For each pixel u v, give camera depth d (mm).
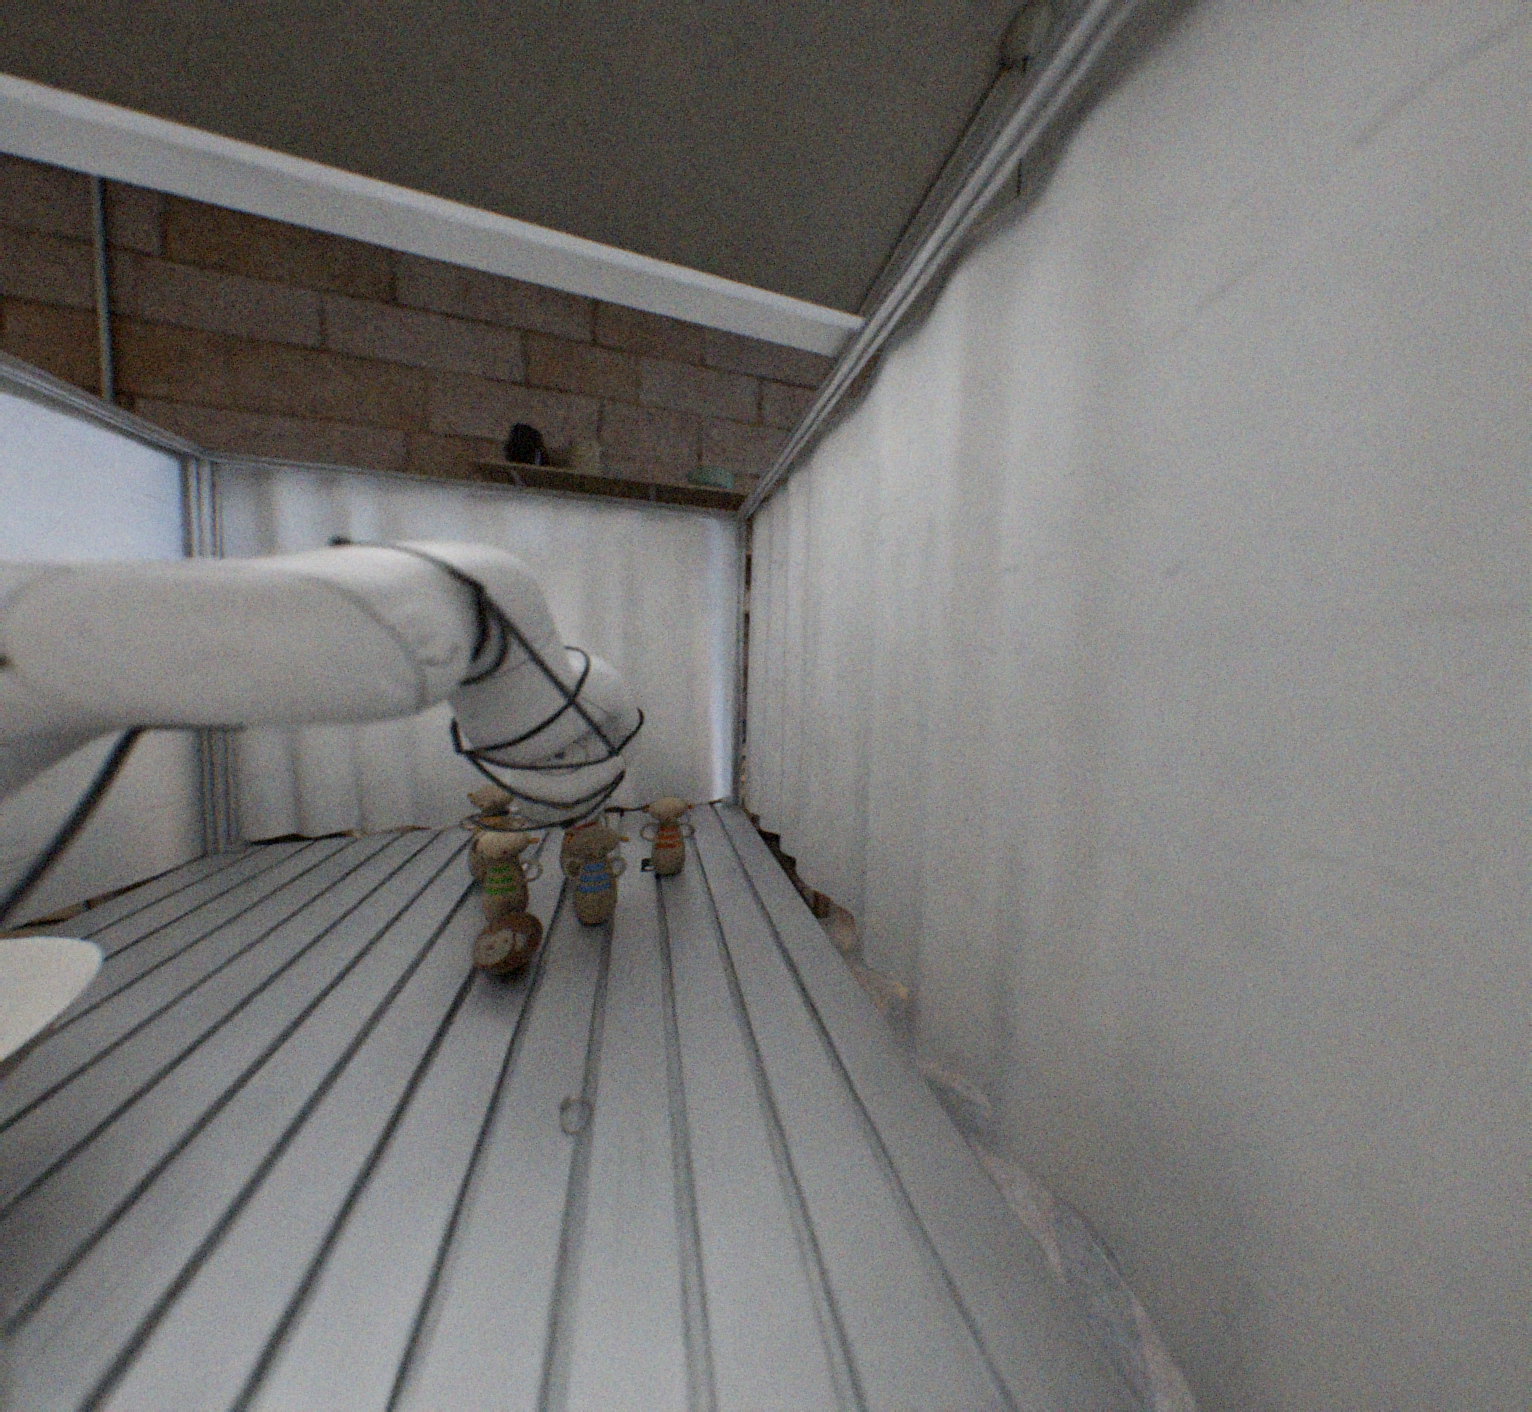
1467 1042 103
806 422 460
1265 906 139
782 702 663
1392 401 115
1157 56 178
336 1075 287
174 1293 187
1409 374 112
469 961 385
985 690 267
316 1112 256
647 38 1029
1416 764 110
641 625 784
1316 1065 125
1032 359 238
